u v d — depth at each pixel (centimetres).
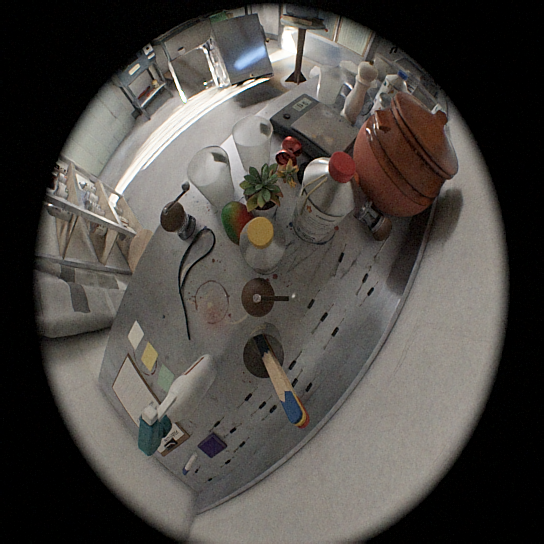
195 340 35.9
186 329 36.0
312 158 37.4
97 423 24.9
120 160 133.4
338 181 18.1
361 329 34.8
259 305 26.2
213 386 35.5
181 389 21.3
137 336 35.8
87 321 41.8
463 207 17.3
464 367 9.1
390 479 9.1
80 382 27.8
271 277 36.4
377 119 20.5
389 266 36.3
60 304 29.2
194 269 36.5
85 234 74.6
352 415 22.6
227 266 36.5
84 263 59.2
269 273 34.5
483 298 9.4
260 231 20.9
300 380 35.5
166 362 35.7
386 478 9.6
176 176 130.6
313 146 33.3
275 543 9.8
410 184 22.5
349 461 16.0
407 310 25.5
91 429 21.3
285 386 20.1
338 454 18.6
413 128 15.0
